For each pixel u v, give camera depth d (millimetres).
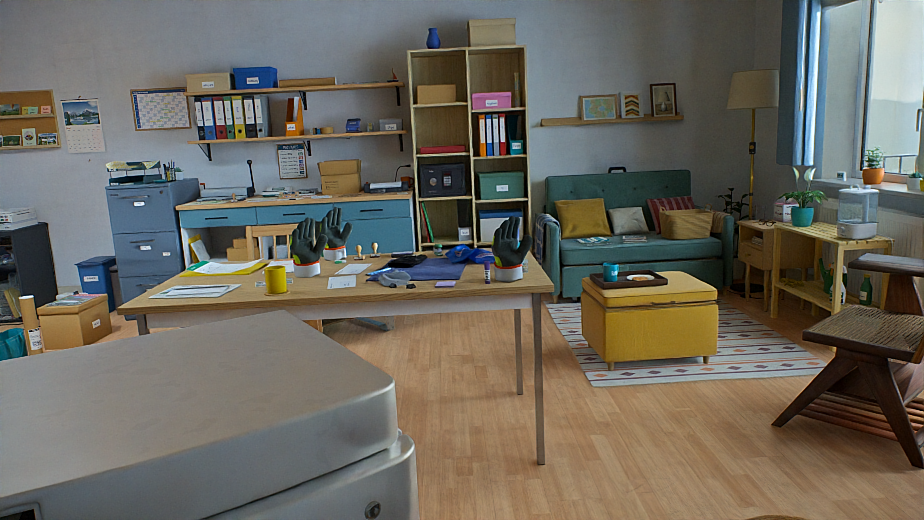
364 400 917
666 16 5481
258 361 1076
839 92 4562
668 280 3797
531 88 5561
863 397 2656
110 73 5449
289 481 858
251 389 957
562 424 3038
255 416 863
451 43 5476
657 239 5068
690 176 5543
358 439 918
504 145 5287
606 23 5479
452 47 5482
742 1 5475
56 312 4496
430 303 2550
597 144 5662
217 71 5468
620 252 4943
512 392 3432
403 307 2550
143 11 5366
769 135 5377
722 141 5685
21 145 5525
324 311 2545
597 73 5552
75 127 5499
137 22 5381
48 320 4513
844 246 3678
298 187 5662
